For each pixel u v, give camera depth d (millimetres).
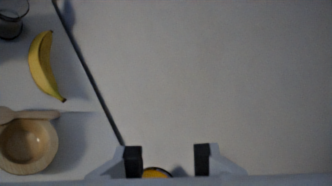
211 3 453
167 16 526
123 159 194
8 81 671
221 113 490
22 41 722
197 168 195
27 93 677
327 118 370
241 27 426
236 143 482
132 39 613
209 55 479
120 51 654
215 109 497
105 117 730
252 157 466
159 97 595
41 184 161
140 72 620
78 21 755
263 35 404
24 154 619
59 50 752
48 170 631
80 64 760
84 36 751
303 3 358
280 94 407
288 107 403
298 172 415
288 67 390
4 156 581
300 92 386
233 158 494
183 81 536
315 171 397
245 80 442
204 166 194
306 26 362
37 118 629
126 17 610
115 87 704
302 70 378
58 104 696
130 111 682
